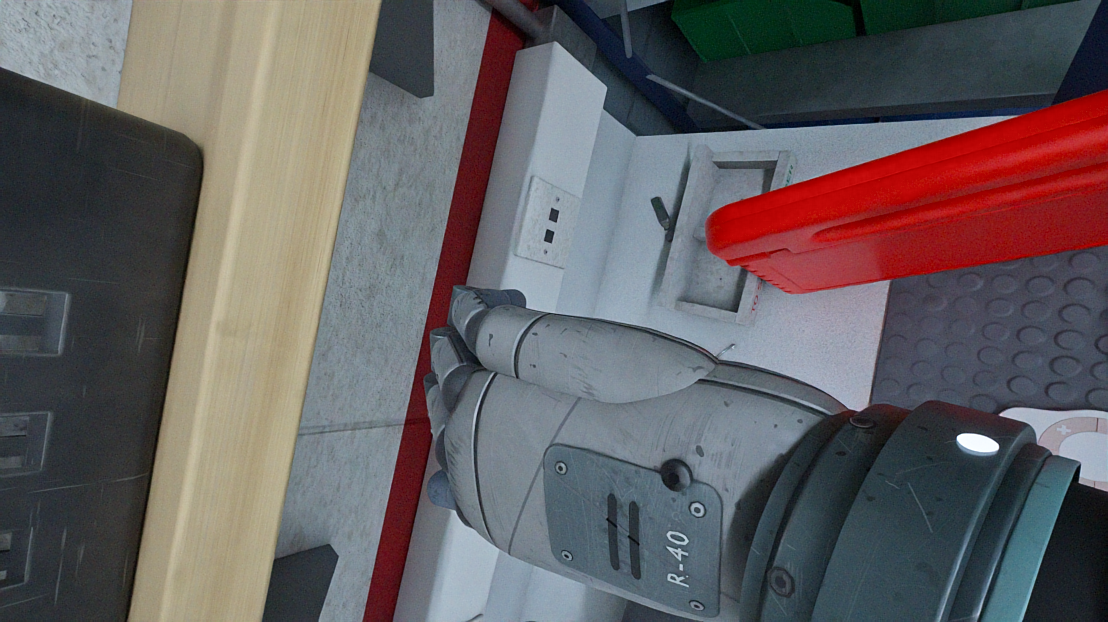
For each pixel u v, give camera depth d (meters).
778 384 0.090
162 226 0.093
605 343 0.104
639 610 0.377
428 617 0.500
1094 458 0.344
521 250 0.472
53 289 0.083
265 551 0.099
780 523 0.072
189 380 0.090
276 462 0.096
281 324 0.091
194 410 0.085
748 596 0.074
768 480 0.081
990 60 0.487
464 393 0.124
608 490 0.096
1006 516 0.056
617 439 0.096
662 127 0.743
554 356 0.107
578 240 0.611
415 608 0.513
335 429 0.435
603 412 0.101
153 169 0.090
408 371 0.482
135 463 0.099
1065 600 0.051
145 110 0.179
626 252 0.651
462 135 0.467
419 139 0.433
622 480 0.094
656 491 0.089
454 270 0.497
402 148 0.422
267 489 0.096
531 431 0.108
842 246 0.316
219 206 0.087
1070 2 0.451
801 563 0.066
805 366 0.488
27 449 0.258
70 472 0.091
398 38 0.311
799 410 0.085
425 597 0.503
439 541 0.496
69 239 0.084
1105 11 0.344
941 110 0.527
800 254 0.330
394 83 0.398
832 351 0.473
